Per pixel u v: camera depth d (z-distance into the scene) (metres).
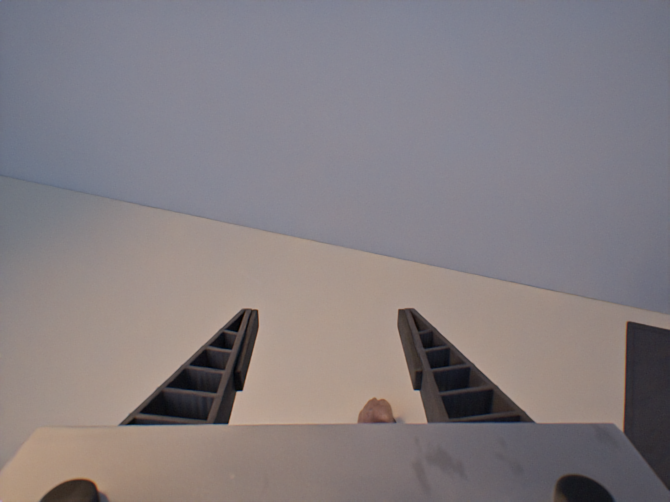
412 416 0.584
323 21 0.458
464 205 0.588
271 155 0.635
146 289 0.746
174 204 0.818
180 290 0.737
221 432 0.066
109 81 0.628
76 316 0.732
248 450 0.063
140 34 0.547
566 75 0.421
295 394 0.618
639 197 0.495
